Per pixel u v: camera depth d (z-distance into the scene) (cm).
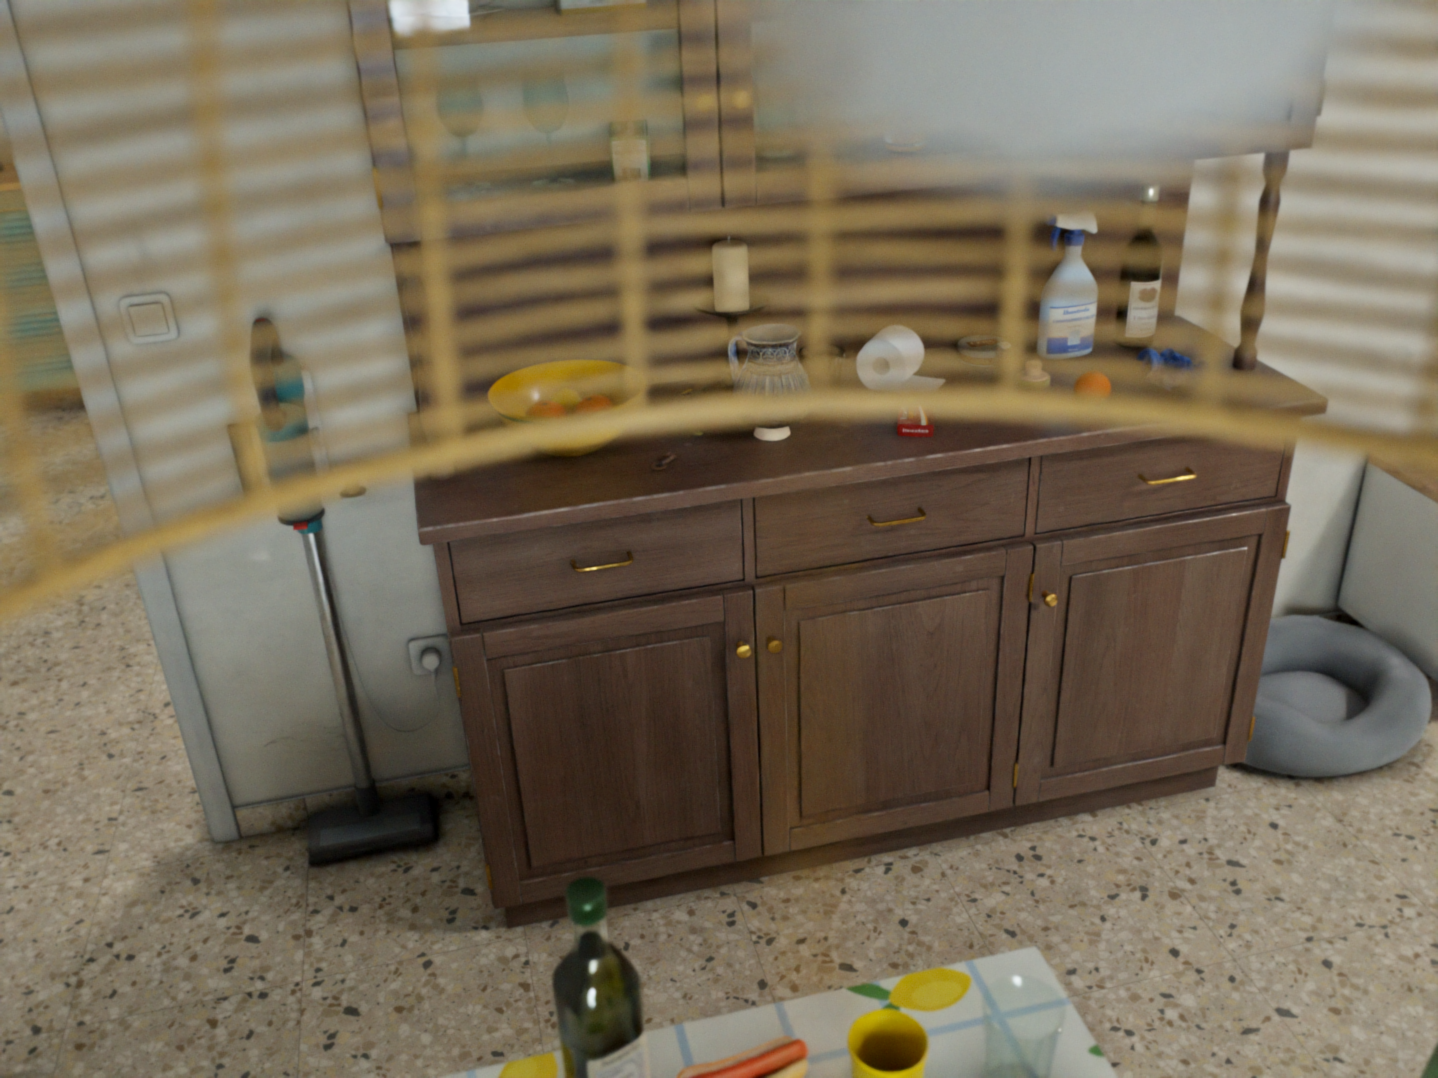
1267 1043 213.3
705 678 221.9
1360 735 268.5
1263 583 241.0
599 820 230.5
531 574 207.4
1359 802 264.0
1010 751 245.4
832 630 223.5
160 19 25.0
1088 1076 119.6
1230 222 31.6
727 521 211.3
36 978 237.9
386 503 244.9
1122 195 248.1
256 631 250.7
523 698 215.3
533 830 228.1
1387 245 270.2
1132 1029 217.0
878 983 130.3
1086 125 9.1
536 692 215.3
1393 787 267.6
